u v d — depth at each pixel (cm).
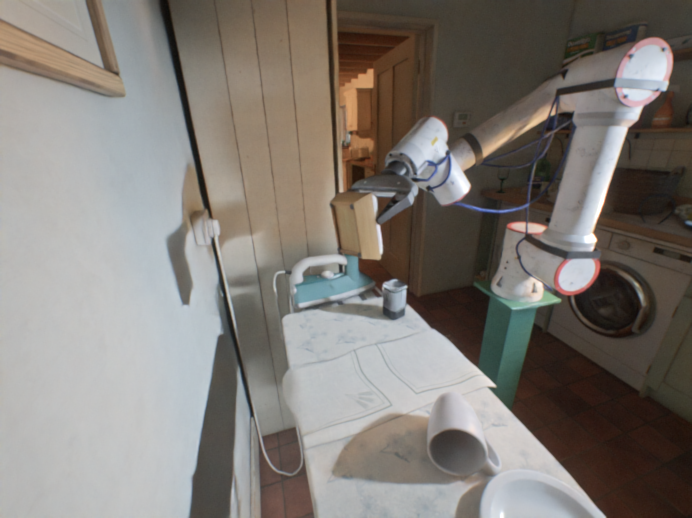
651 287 149.8
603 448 134.6
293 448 139.6
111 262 37.0
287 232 112.8
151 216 52.8
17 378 21.4
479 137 73.4
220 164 97.8
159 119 65.6
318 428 51.8
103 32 38.9
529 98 72.4
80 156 33.5
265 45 89.8
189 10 81.6
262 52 90.2
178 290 62.0
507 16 203.4
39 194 26.3
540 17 210.6
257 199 105.2
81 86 34.5
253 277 115.1
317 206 112.7
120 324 37.0
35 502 21.2
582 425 145.7
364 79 611.1
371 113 601.6
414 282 268.2
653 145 183.1
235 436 98.5
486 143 73.5
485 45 206.1
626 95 56.7
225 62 88.4
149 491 37.6
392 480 43.8
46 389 23.9
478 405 55.6
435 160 63.6
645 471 124.5
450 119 217.9
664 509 111.4
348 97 628.1
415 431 51.1
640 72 55.7
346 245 57.5
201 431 63.0
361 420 53.2
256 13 86.4
